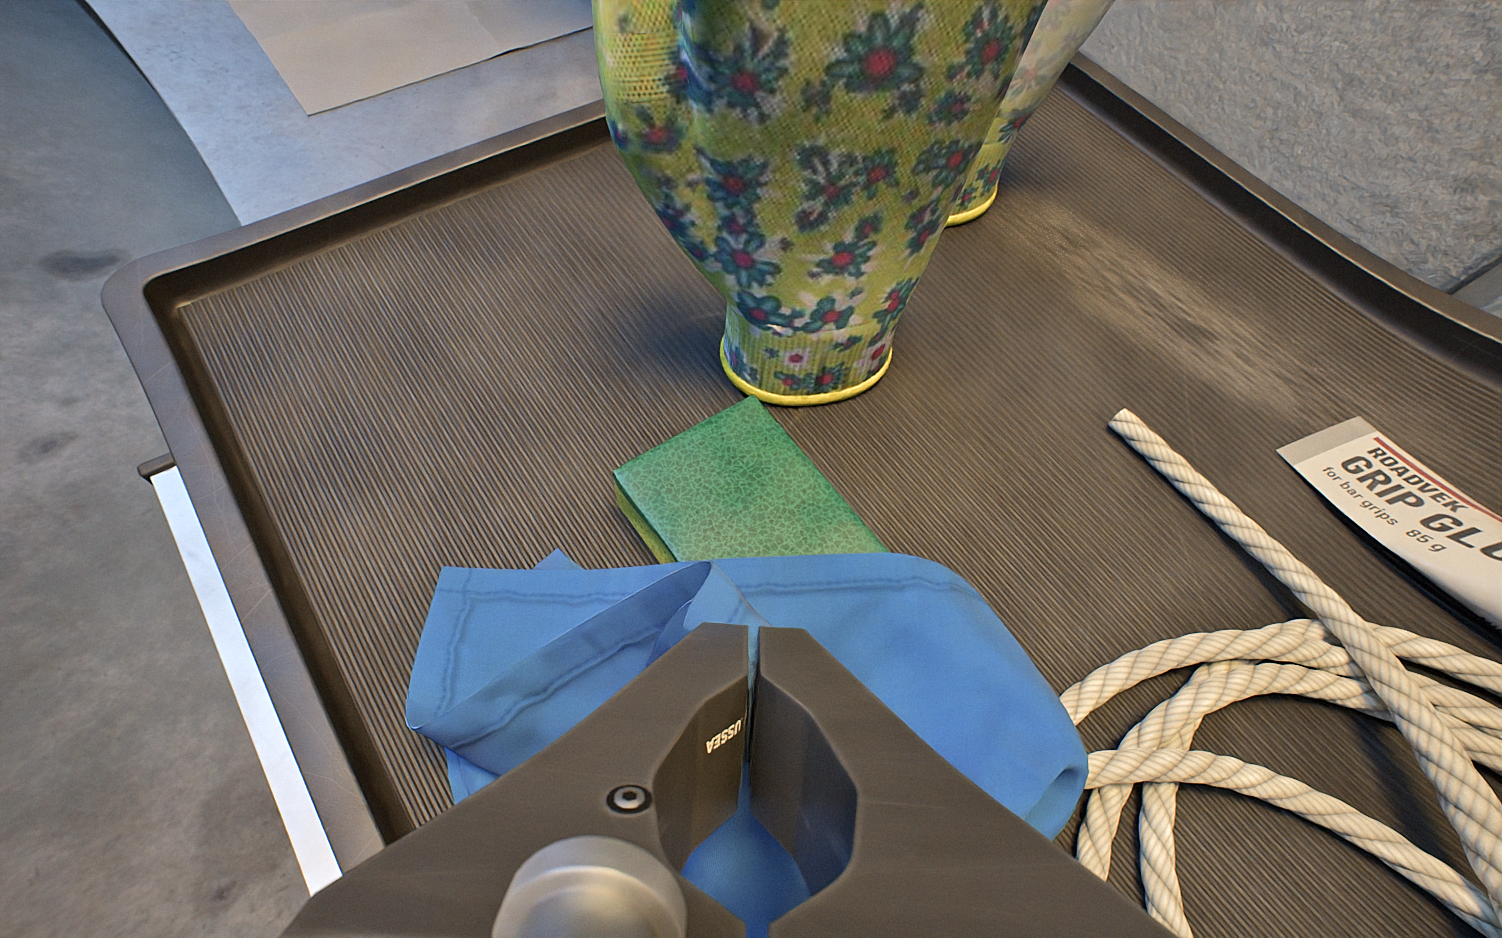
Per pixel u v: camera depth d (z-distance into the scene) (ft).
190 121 1.577
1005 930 0.247
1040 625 0.842
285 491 0.854
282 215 1.006
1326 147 1.194
